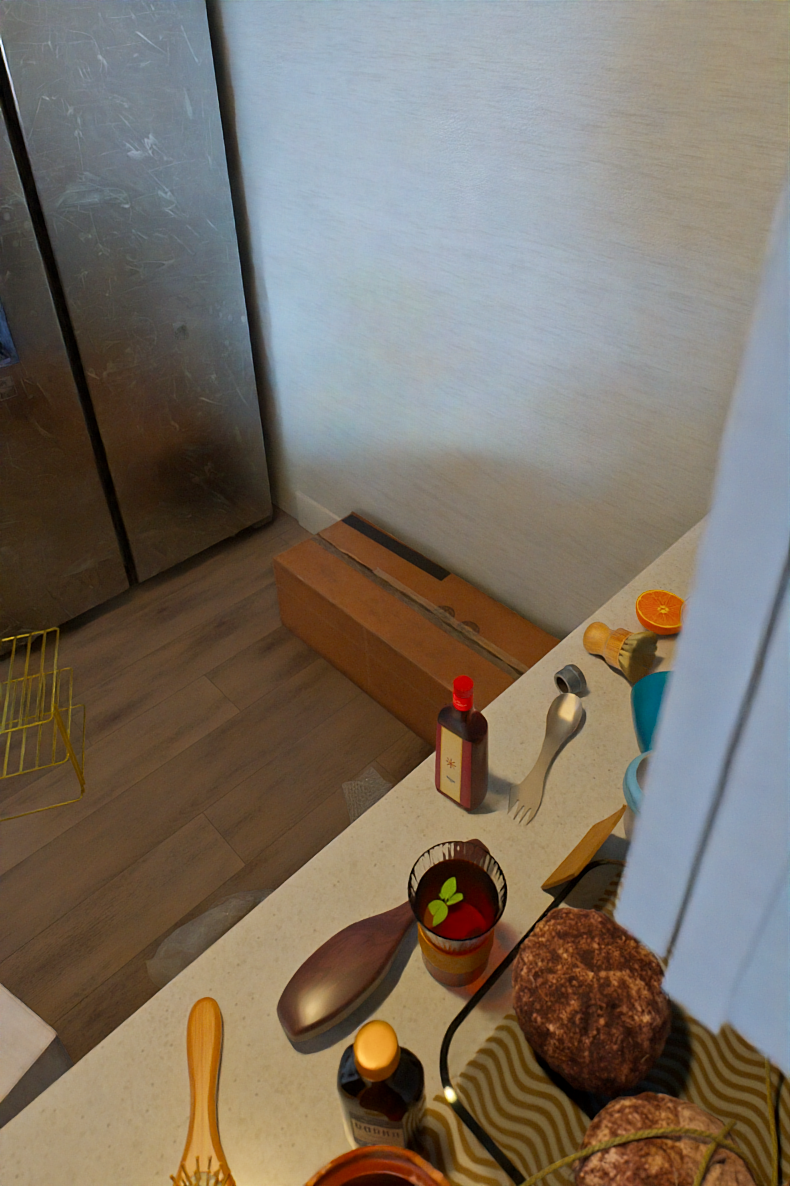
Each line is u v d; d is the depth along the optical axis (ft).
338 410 7.696
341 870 2.629
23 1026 3.450
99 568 7.427
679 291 4.612
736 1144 1.811
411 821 2.776
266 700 6.981
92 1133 2.045
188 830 5.947
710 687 0.643
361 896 2.556
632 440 5.275
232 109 7.047
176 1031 2.238
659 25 4.111
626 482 5.451
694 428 4.896
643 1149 1.745
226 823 5.993
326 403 7.802
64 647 7.535
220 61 6.903
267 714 6.852
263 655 7.430
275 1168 1.984
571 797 2.850
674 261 4.561
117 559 7.534
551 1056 2.007
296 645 7.535
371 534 7.577
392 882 2.593
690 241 4.445
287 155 6.738
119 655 7.443
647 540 5.517
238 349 7.620
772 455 0.525
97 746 6.586
